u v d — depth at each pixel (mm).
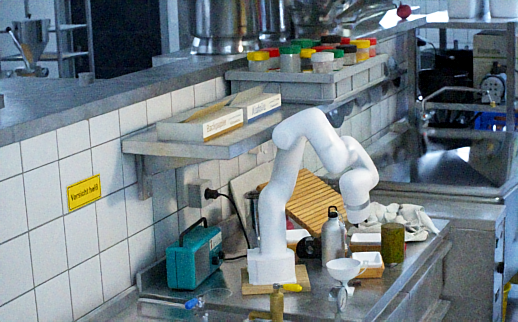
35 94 3321
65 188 2581
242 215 3472
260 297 2827
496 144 4395
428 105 5145
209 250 2984
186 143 2723
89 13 6553
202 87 3251
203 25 3573
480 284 3527
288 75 3264
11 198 2375
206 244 2953
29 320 2466
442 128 5106
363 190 2790
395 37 5217
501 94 4997
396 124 4970
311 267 3065
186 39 5218
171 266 2885
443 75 5358
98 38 8086
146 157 2891
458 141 4482
